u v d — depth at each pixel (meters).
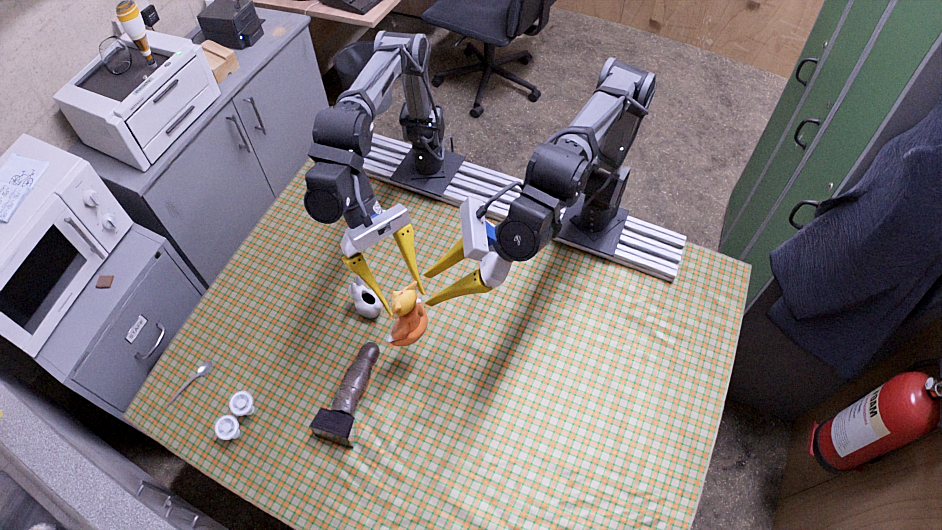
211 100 1.558
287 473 0.966
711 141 2.492
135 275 1.284
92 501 0.804
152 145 1.409
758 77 2.777
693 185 2.341
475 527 0.916
